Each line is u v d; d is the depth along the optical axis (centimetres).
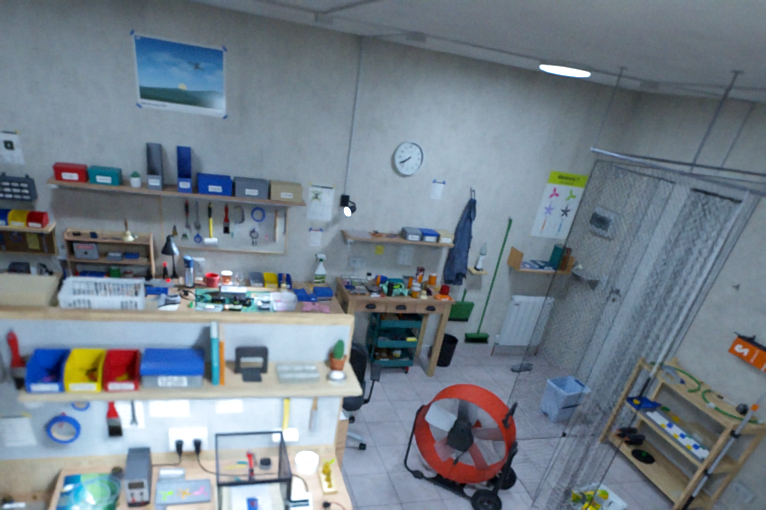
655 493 388.8
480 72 393.1
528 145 435.7
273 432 195.7
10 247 375.5
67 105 338.9
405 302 435.6
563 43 213.6
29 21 311.5
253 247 422.3
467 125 413.2
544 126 429.9
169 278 412.7
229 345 191.9
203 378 182.6
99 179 349.5
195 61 343.2
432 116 402.4
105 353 174.3
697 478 350.4
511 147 432.9
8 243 373.7
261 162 389.3
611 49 206.9
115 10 318.6
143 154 366.0
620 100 434.2
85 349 173.6
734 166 359.5
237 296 393.1
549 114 425.3
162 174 368.7
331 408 221.5
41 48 319.8
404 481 358.1
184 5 325.6
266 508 193.3
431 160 421.8
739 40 145.1
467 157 428.1
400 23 243.6
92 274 391.7
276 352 198.9
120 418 194.9
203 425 209.3
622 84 390.9
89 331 175.0
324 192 414.2
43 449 196.3
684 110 395.7
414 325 458.8
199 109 359.3
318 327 197.4
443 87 392.4
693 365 393.5
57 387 161.9
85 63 329.2
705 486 386.3
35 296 168.9
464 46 304.1
